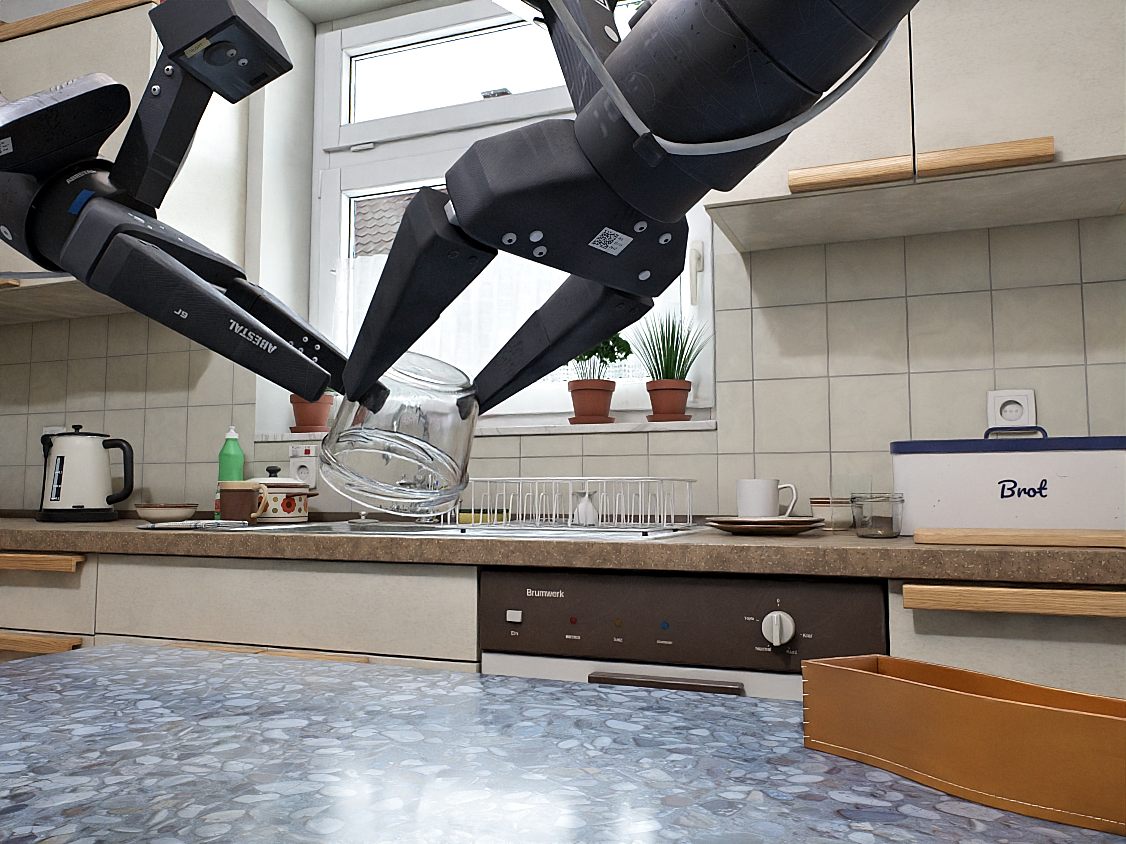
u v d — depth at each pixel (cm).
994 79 142.9
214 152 229.4
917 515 144.3
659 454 192.2
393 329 41.4
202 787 72.8
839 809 67.6
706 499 187.7
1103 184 147.7
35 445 261.4
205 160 226.5
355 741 86.2
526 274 224.6
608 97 36.4
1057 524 136.6
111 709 99.1
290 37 251.0
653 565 128.3
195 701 102.9
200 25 49.3
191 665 124.4
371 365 43.5
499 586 138.8
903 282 176.8
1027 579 110.8
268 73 54.5
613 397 216.4
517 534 156.5
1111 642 108.7
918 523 144.2
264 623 154.8
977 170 142.8
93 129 51.2
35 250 55.2
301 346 54.5
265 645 156.2
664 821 65.2
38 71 225.2
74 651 135.5
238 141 237.7
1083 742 64.2
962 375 171.5
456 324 230.1
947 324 173.2
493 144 37.2
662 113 34.2
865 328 178.7
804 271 184.0
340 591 149.6
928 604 113.7
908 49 148.1
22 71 227.4
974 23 144.7
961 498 141.9
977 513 140.9
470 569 141.1
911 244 176.8
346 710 98.6
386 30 249.5
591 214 37.9
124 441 228.5
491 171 36.5
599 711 98.0
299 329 54.6
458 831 63.3
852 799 69.8
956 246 173.7
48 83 223.6
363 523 201.8
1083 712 64.7
